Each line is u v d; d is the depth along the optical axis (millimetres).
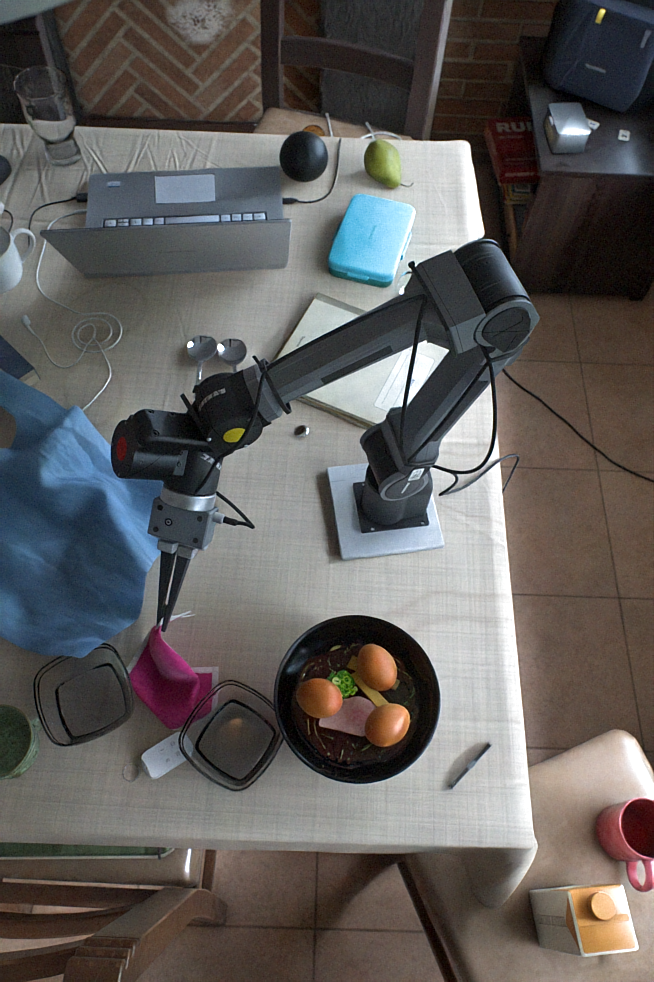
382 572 1013
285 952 1455
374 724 829
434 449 880
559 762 1200
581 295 2272
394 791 883
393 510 992
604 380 2124
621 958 1069
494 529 1043
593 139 1922
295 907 1492
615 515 1923
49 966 704
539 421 2052
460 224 1323
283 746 904
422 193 1361
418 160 1402
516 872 931
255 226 1036
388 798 879
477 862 1015
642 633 1777
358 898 1502
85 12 2185
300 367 706
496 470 1089
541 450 2009
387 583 1006
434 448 879
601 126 1947
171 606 824
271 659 953
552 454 2004
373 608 989
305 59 1850
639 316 2239
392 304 677
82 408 1124
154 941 771
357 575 1010
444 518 1053
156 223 1289
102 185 1329
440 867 1120
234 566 1011
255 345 1188
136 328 1198
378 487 959
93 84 2380
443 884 1110
